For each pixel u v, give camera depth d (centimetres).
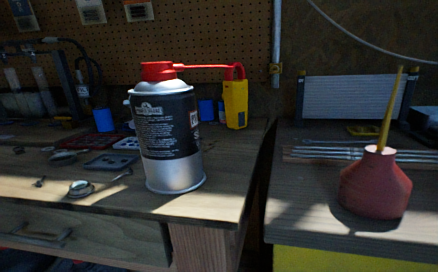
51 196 40.6
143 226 40.4
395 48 69.8
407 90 63.9
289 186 40.2
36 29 87.2
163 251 41.9
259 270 114.2
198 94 88.9
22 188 43.7
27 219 47.2
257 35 74.5
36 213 45.7
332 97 69.3
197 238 39.2
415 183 39.4
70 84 79.0
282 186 40.3
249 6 71.8
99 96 98.9
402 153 48.4
